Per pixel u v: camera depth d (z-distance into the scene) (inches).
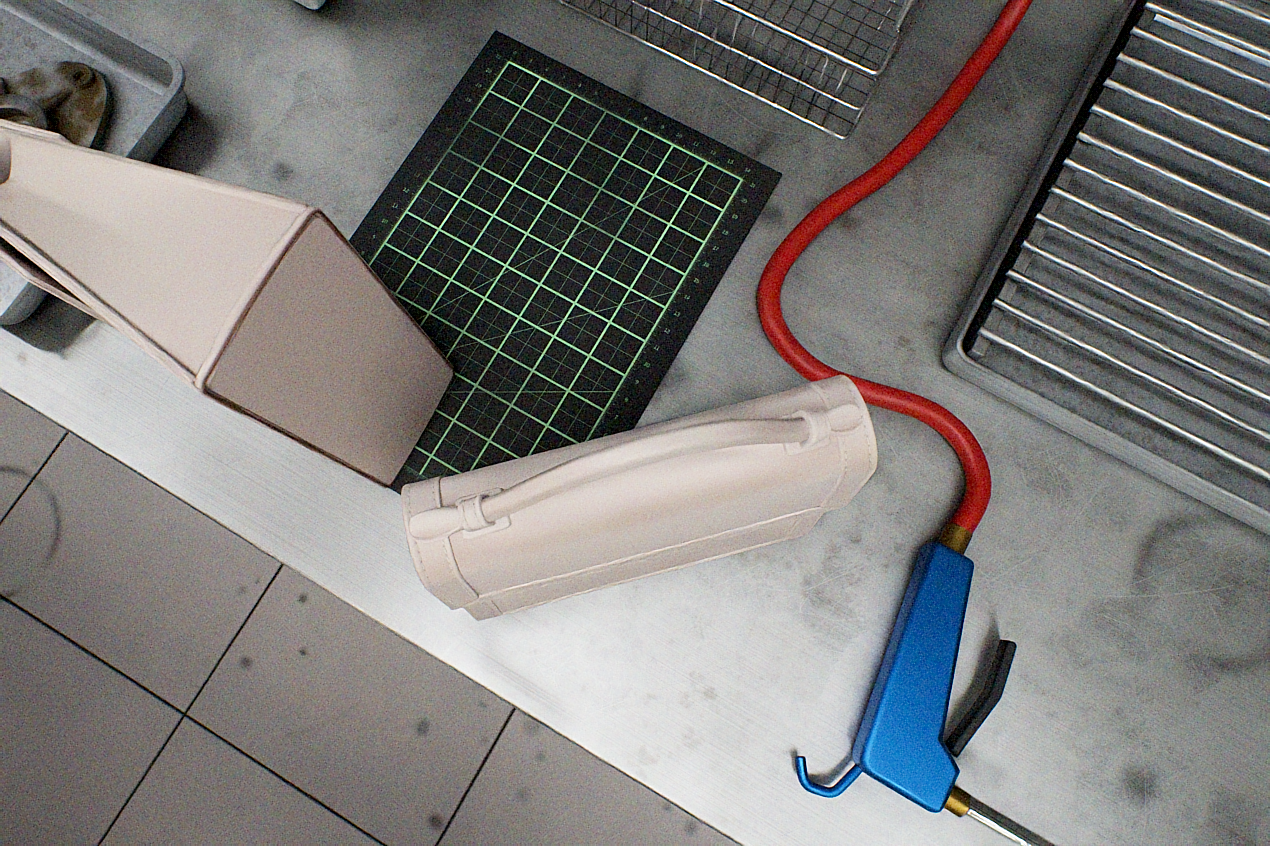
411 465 19.56
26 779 50.78
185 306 12.10
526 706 18.43
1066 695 18.33
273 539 19.33
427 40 22.29
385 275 20.65
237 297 12.00
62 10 21.38
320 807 50.20
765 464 12.91
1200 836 17.68
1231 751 18.04
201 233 12.47
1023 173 21.18
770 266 20.16
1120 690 18.34
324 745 50.99
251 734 51.19
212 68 22.18
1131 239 20.57
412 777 50.51
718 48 22.11
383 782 50.47
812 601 18.86
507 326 20.31
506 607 18.12
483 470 13.28
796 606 18.84
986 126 21.49
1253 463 17.80
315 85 22.02
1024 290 20.31
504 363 20.10
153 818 50.19
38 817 50.29
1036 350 19.96
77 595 53.23
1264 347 19.90
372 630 52.50
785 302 20.48
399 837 49.76
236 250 12.25
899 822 17.80
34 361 20.39
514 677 18.57
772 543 19.01
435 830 49.82
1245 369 19.79
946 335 20.24
